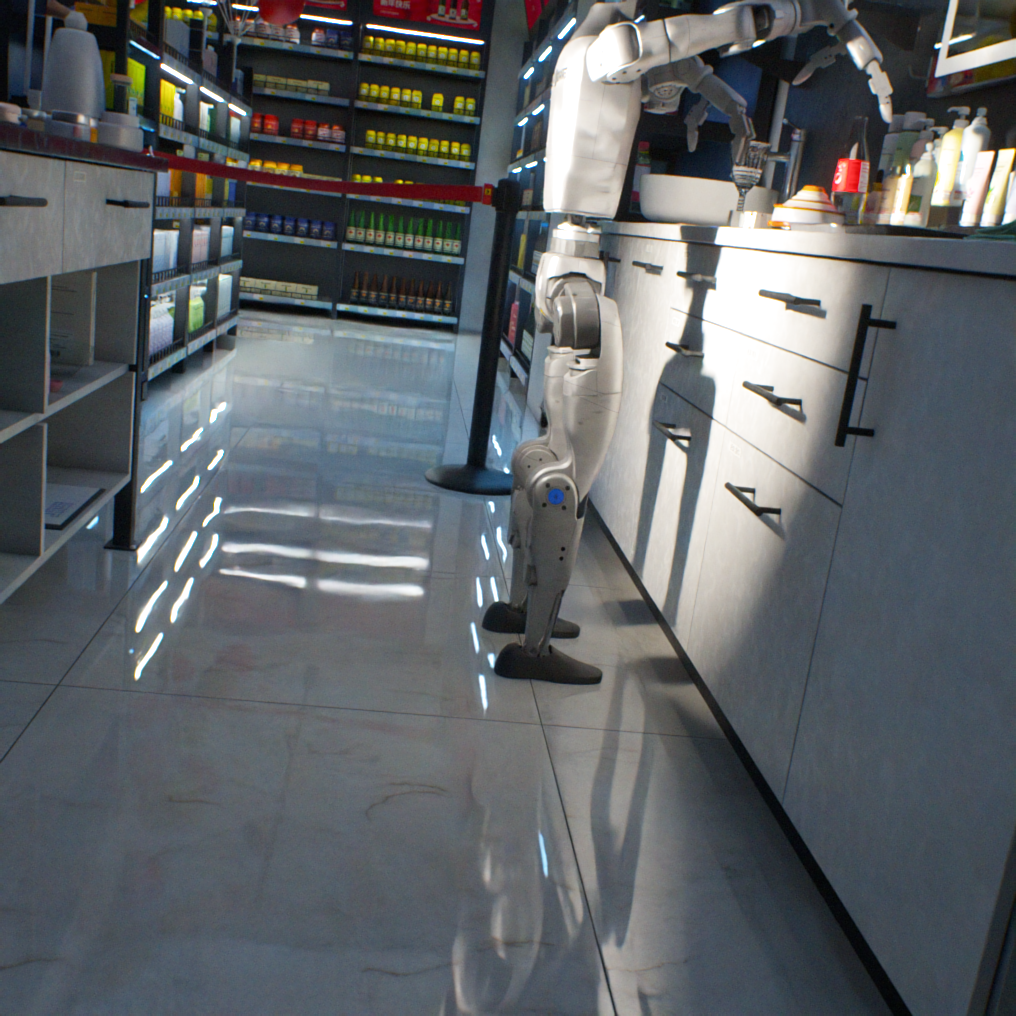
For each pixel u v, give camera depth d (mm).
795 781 1493
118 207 2102
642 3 3519
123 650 2012
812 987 1325
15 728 1686
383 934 1320
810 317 1607
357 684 1998
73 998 1154
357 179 7926
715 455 2003
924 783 1155
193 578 2426
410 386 5482
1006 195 1758
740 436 1894
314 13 7622
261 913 1329
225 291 6218
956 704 1108
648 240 2740
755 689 1680
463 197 3420
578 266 2014
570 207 1982
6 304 1795
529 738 1875
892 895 1199
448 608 2446
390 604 2424
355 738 1795
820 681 1444
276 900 1357
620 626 2474
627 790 1741
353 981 1233
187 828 1484
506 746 1835
